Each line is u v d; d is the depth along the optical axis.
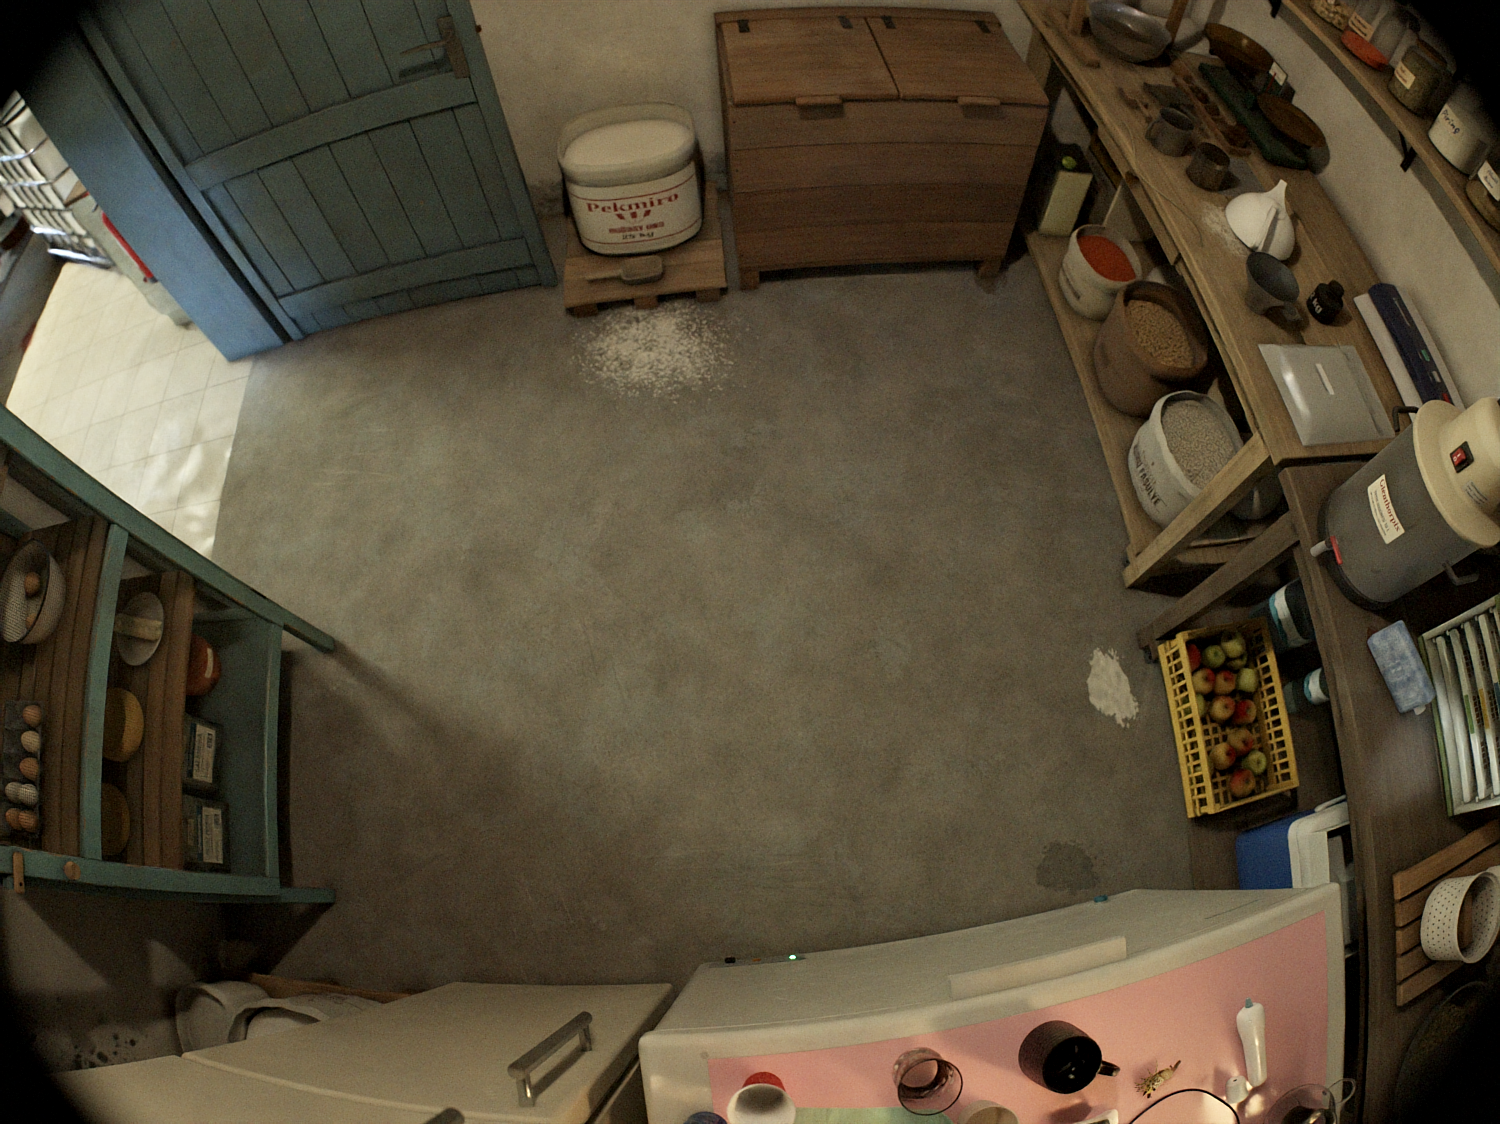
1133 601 1.944
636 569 2.025
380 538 2.085
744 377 2.229
